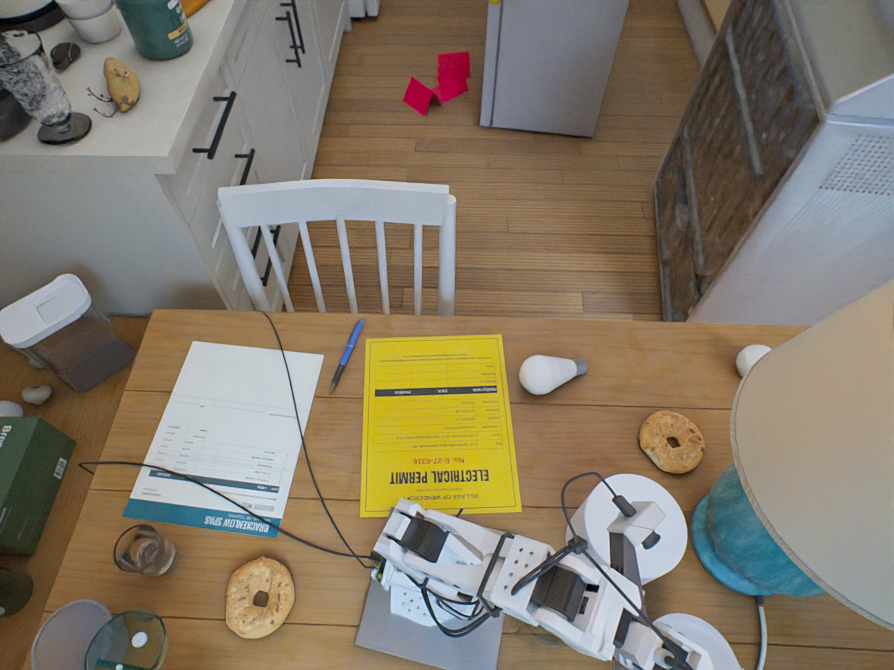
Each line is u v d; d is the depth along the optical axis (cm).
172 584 71.8
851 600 42.5
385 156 224.3
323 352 89.8
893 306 37.1
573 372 84.1
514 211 207.2
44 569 100.1
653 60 256.6
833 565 42.0
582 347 89.6
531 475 78.7
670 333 90.7
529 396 85.2
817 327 46.5
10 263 118.1
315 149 208.5
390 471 79.2
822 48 104.7
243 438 82.2
